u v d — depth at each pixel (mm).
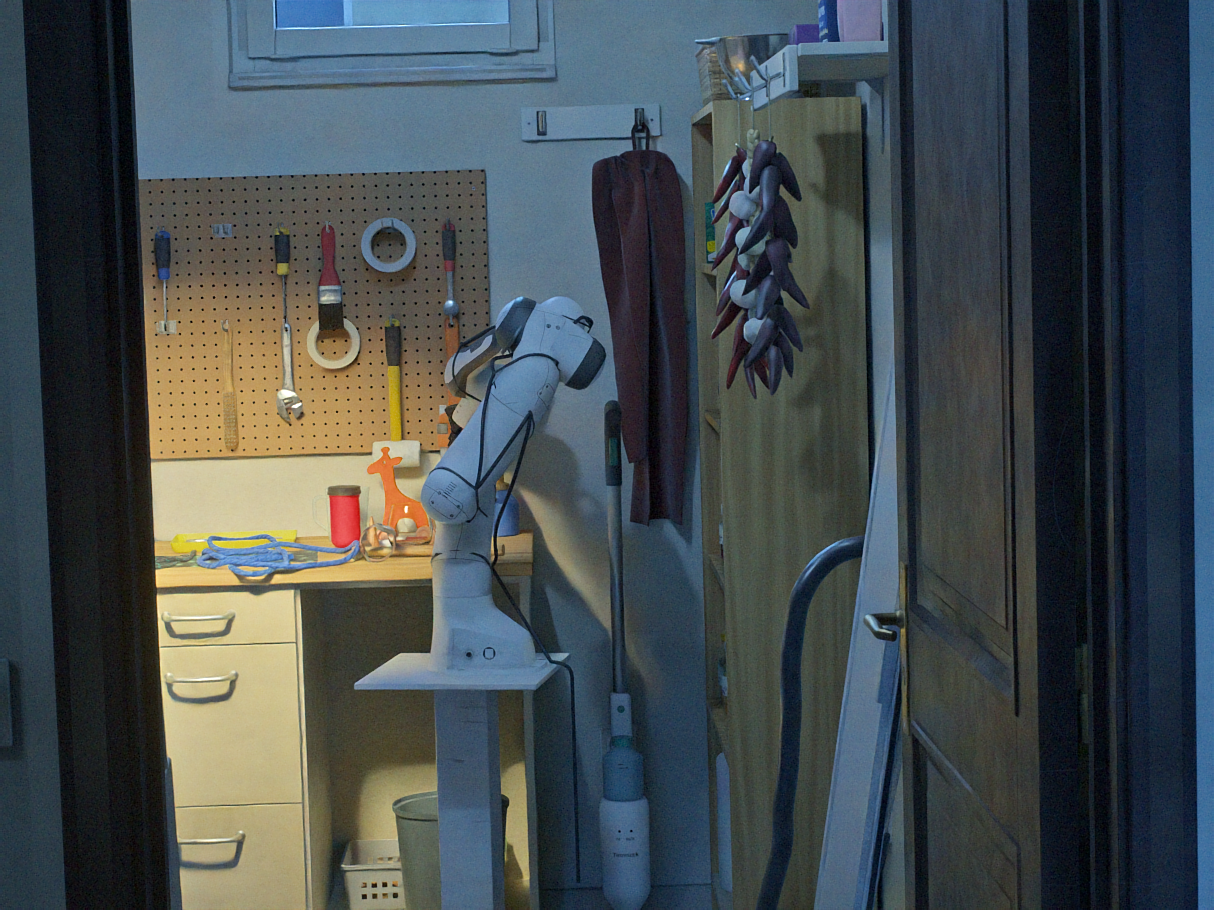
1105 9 2492
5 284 2480
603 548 5808
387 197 5708
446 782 4972
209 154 5713
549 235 5746
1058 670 2668
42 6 2447
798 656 4308
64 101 2455
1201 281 2508
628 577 5815
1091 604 2584
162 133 5706
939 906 3355
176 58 5694
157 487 5772
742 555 5081
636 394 5657
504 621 4953
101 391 2479
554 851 5863
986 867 3021
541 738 5841
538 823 5857
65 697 2502
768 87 4141
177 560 5326
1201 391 2517
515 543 5529
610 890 5455
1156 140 2484
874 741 3774
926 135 3260
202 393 5734
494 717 5011
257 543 5543
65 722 2504
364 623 5787
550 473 5791
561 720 5838
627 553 5810
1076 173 3095
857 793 3875
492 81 5715
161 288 5712
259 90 5704
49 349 2474
